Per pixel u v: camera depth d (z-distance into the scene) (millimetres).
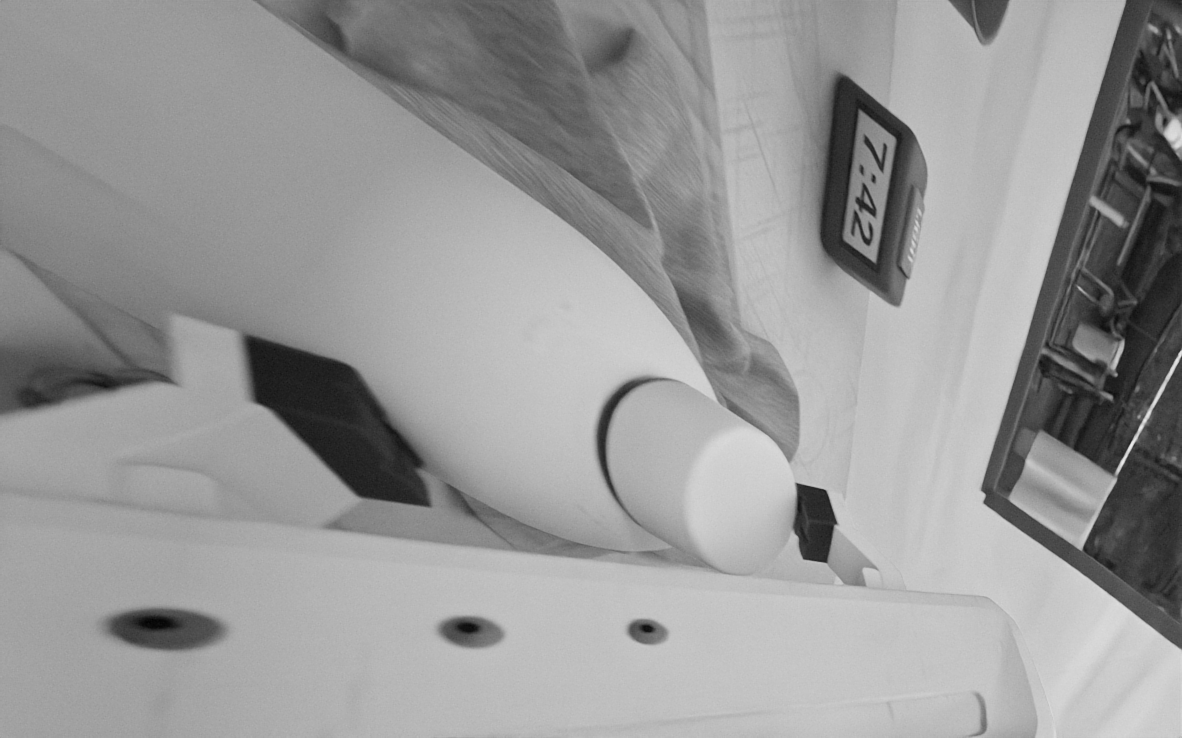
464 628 71
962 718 122
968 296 467
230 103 80
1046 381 460
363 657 66
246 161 80
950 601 134
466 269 84
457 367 87
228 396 78
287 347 84
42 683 55
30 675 55
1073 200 392
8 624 56
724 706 87
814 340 374
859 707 105
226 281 85
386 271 82
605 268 99
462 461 96
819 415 418
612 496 107
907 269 344
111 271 92
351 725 63
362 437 85
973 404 511
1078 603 551
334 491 89
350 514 205
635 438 97
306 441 84
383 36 167
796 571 503
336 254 81
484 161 185
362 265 81
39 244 94
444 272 83
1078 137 379
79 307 152
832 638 106
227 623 62
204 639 60
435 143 90
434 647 70
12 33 79
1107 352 422
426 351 85
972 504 569
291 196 80
